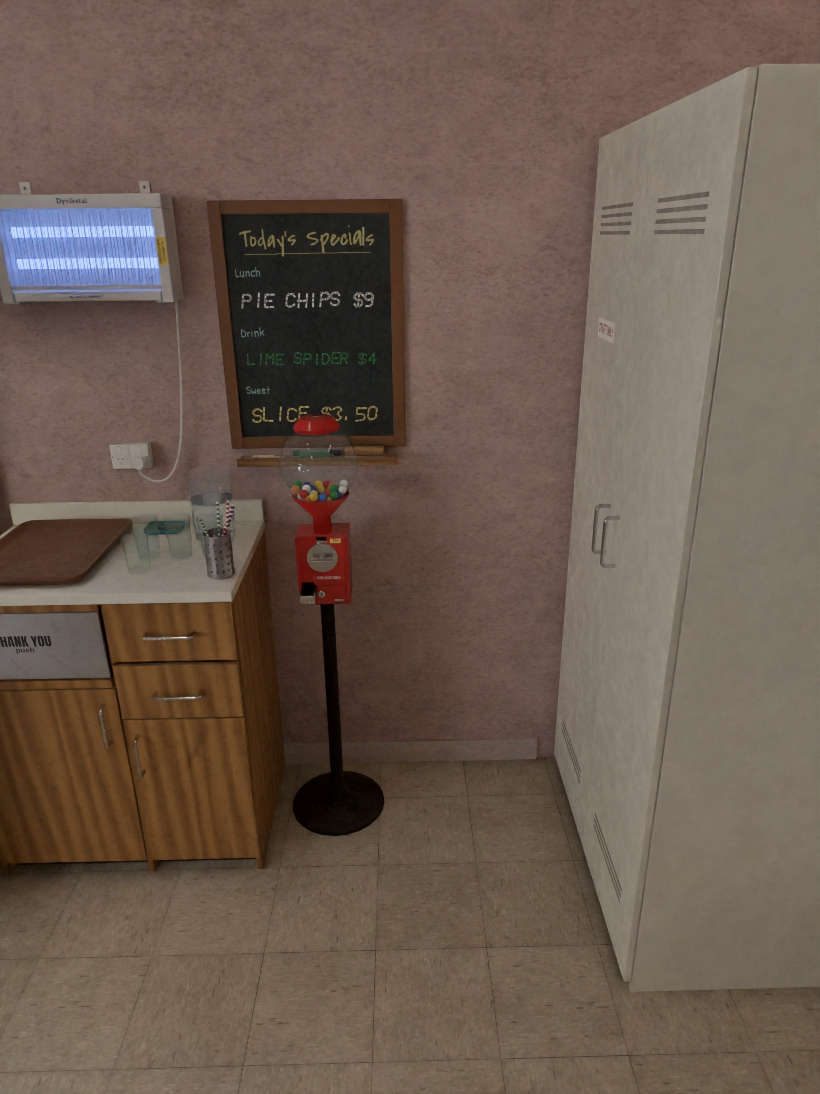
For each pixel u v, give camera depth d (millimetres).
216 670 2024
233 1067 1761
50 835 2222
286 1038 1823
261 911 2168
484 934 2089
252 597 2218
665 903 1815
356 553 2473
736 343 1320
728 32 1947
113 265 2074
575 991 1929
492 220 2103
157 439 2316
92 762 2128
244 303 2164
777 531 1456
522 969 1989
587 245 2133
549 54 1957
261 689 2334
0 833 2216
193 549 2191
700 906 1821
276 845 2402
